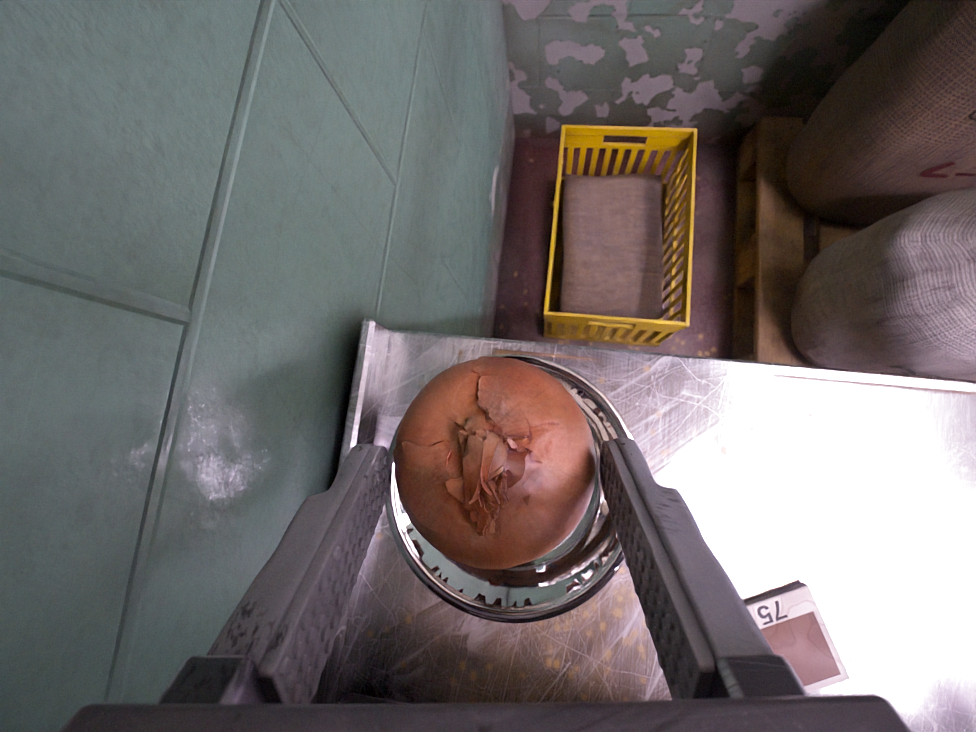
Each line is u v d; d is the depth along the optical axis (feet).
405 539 0.999
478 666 1.064
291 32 0.801
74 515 0.499
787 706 0.169
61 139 0.450
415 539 1.022
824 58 3.007
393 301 1.448
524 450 0.384
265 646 0.237
